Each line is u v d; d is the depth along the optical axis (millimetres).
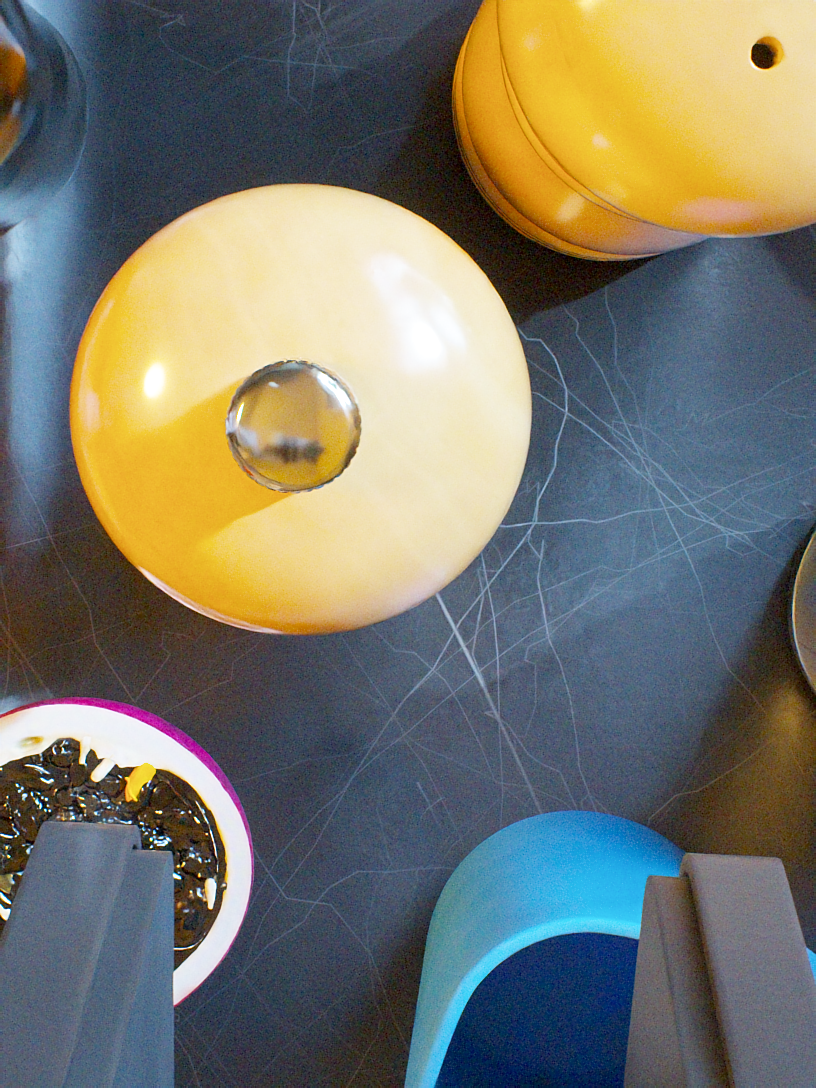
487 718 348
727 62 210
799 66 210
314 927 352
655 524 345
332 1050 354
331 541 215
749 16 209
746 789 350
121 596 345
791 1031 99
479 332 218
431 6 335
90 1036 98
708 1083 97
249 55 335
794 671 348
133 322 216
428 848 350
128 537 222
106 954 104
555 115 221
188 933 323
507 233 339
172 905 117
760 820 351
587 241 302
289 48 335
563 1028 351
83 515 343
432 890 351
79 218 338
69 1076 95
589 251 325
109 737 320
